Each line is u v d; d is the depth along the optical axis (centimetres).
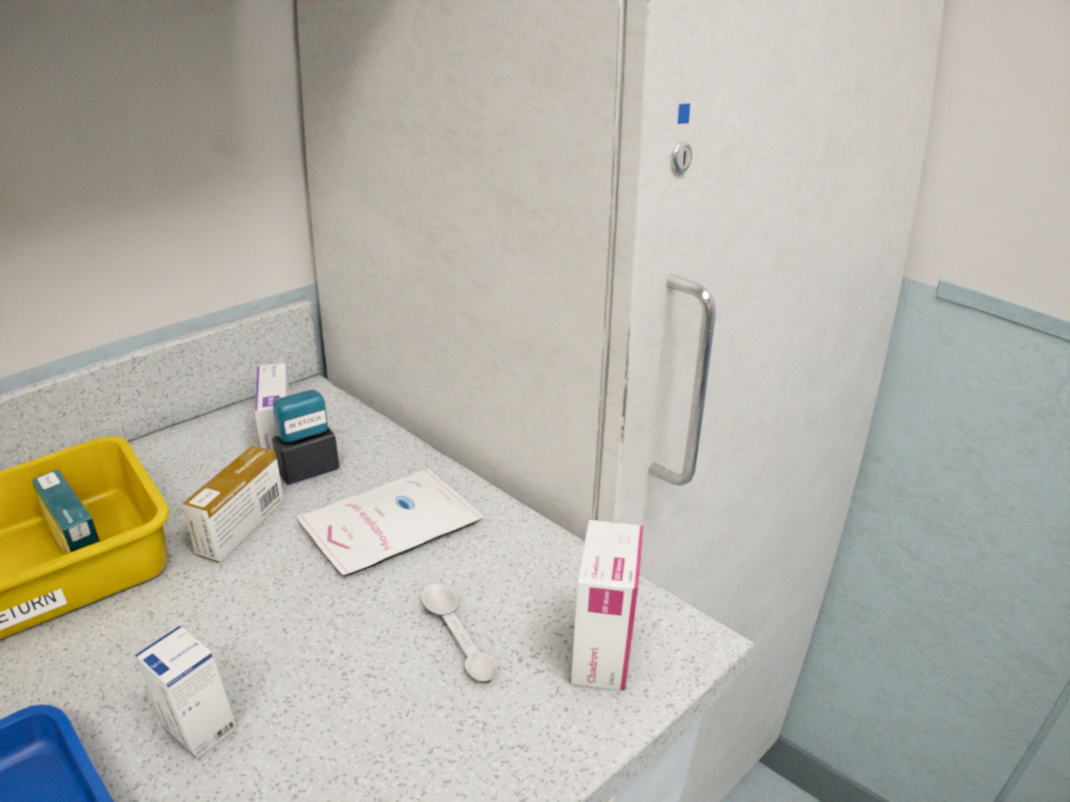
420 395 77.1
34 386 65.7
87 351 70.7
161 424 76.5
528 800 40.8
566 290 57.2
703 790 112.2
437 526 62.5
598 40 47.4
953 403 94.3
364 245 76.0
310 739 44.1
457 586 57.2
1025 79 74.5
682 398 62.5
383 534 60.5
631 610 44.9
